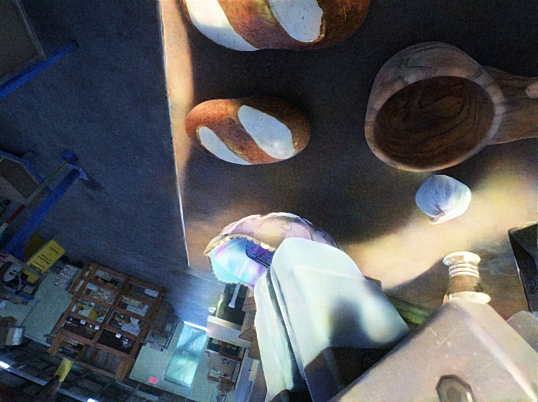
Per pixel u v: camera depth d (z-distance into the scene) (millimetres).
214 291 4487
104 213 2949
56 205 3217
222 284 3979
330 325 65
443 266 405
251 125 225
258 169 335
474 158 237
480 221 302
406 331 76
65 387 6698
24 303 7440
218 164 348
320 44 161
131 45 1156
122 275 5435
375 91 171
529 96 160
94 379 7869
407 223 343
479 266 379
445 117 198
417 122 212
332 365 54
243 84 243
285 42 162
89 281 5225
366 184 306
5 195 2310
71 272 5818
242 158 256
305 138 238
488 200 273
